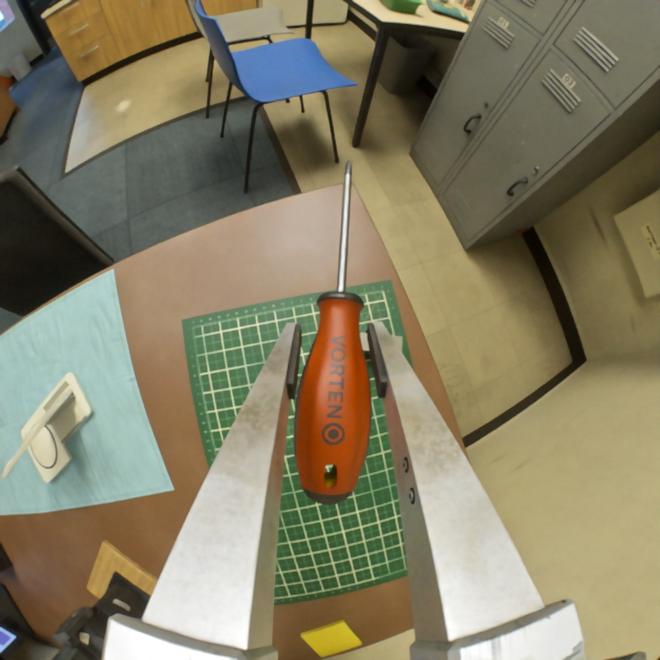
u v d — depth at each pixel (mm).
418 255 1250
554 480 541
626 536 240
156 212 1167
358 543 342
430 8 660
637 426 480
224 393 363
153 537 312
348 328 102
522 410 1069
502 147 799
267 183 1243
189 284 387
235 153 1262
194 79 1360
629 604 119
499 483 675
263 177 1248
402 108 1439
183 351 370
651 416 462
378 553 341
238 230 408
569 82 429
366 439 95
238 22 935
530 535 417
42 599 220
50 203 369
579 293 1108
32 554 251
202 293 386
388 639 309
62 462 302
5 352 324
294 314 391
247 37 867
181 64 1391
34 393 323
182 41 1433
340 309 103
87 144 1206
